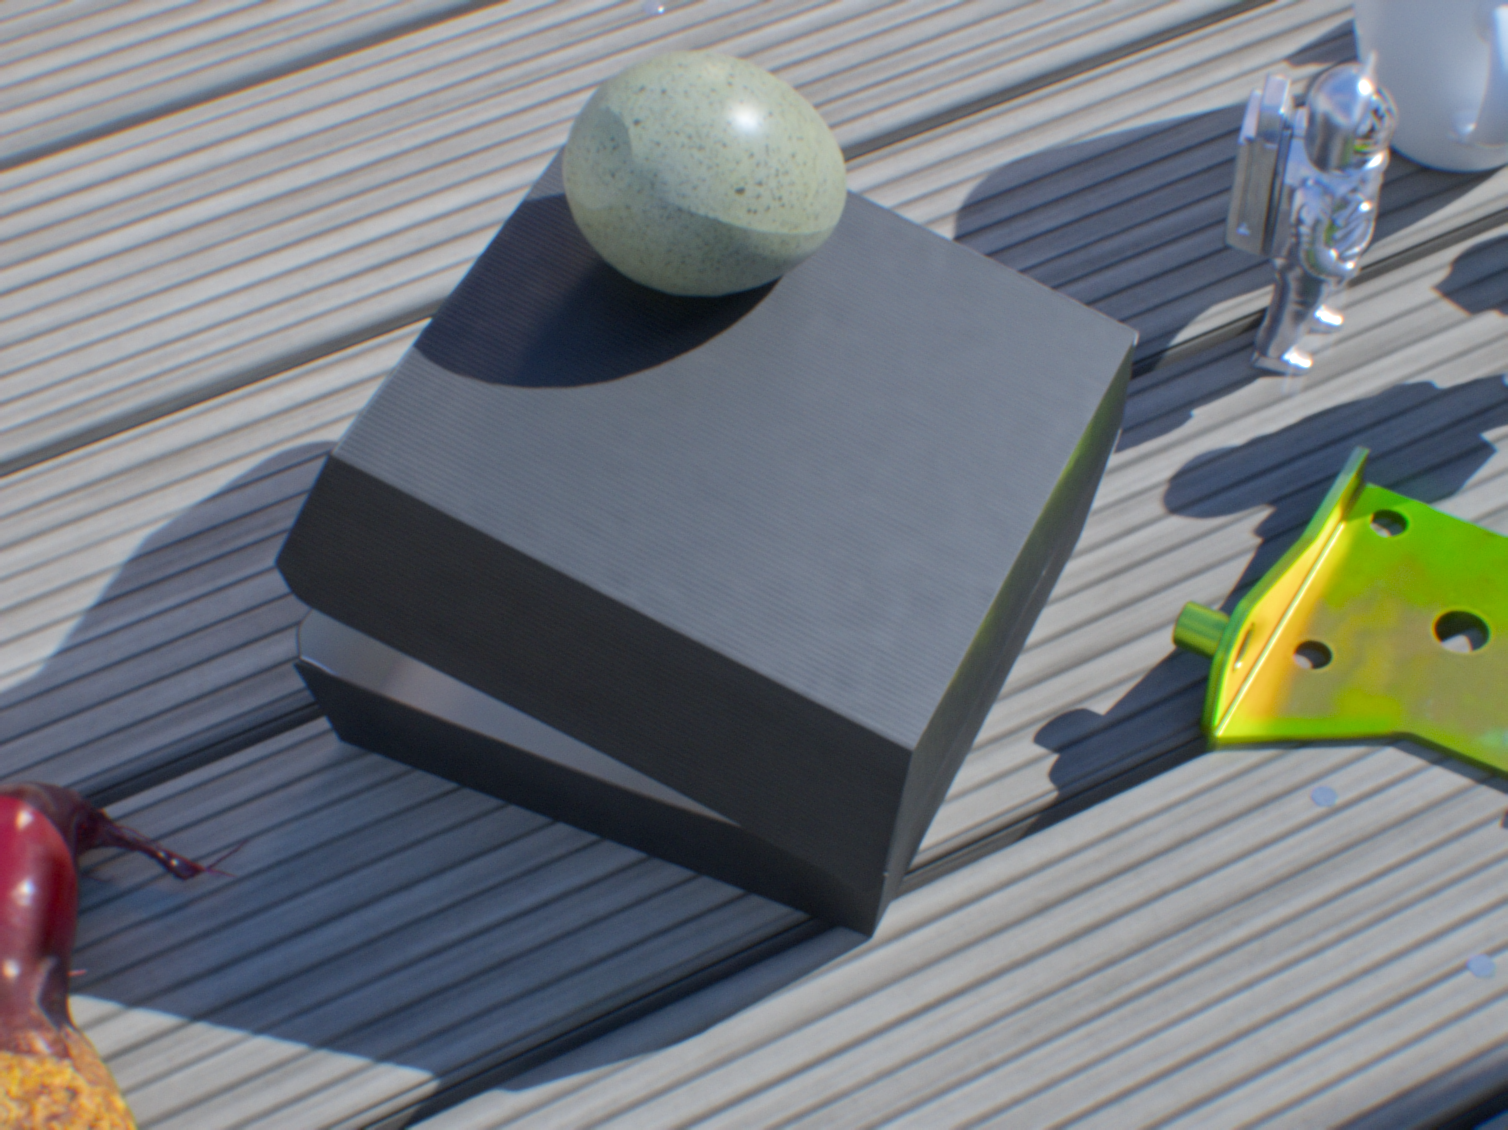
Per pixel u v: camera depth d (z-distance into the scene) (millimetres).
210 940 747
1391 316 895
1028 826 783
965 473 735
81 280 904
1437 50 885
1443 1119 721
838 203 739
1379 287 903
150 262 910
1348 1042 729
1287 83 827
